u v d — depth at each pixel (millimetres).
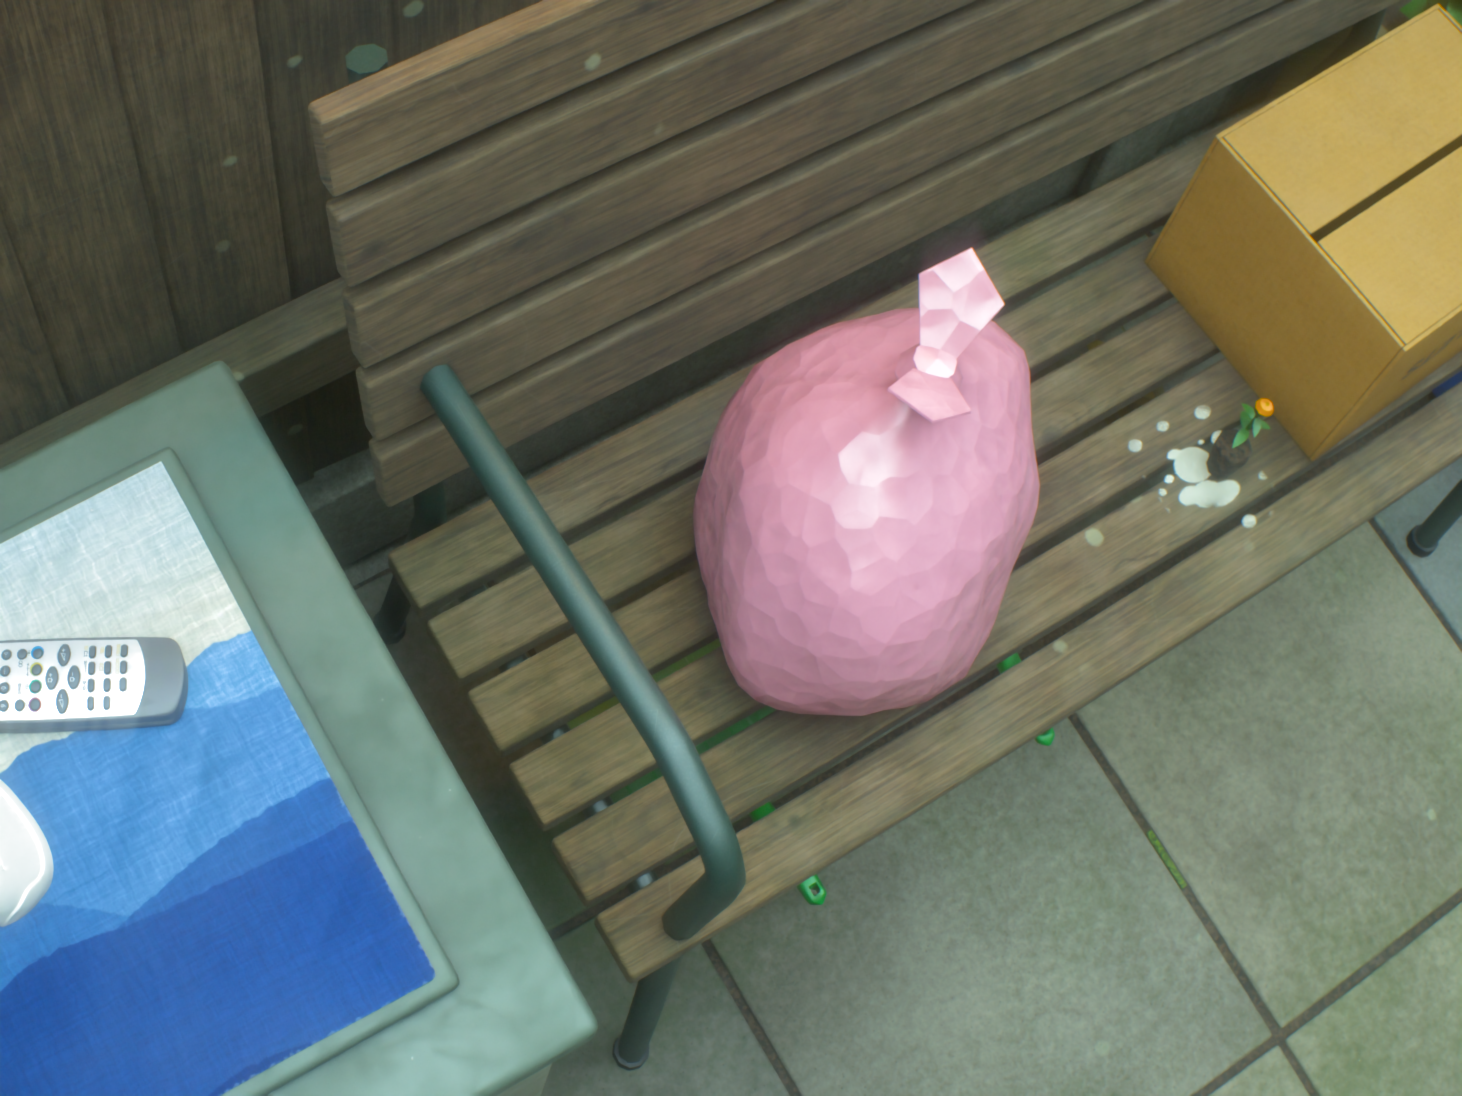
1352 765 1688
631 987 1623
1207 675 1730
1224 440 1315
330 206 1022
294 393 1421
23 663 1083
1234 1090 1567
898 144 1230
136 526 1142
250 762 1079
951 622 1126
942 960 1625
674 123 1096
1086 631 1298
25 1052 1011
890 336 1126
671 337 1270
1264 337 1333
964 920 1639
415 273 1088
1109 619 1301
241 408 1189
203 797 1070
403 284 1086
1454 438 1359
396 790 1084
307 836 1060
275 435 1558
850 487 1081
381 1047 1023
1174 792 1683
